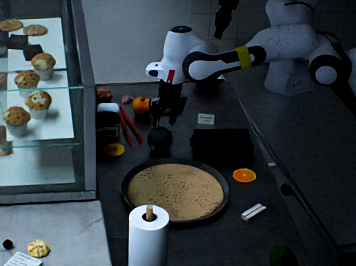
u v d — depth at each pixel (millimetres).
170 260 2281
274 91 3443
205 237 2376
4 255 1987
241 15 4140
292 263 2202
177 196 2531
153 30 4104
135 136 2816
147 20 4068
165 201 2506
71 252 2015
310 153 3060
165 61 2587
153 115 2660
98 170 2633
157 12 4053
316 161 3016
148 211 2058
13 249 2009
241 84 3487
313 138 3152
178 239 2362
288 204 4025
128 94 3059
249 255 2316
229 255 2312
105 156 2703
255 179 2638
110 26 4049
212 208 2488
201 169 2664
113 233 2368
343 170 2975
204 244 2349
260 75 3567
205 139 2734
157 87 3116
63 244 2039
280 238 2388
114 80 4222
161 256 2102
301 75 3437
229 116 2964
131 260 2120
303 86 3477
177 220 2430
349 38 4327
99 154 2711
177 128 2875
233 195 2558
